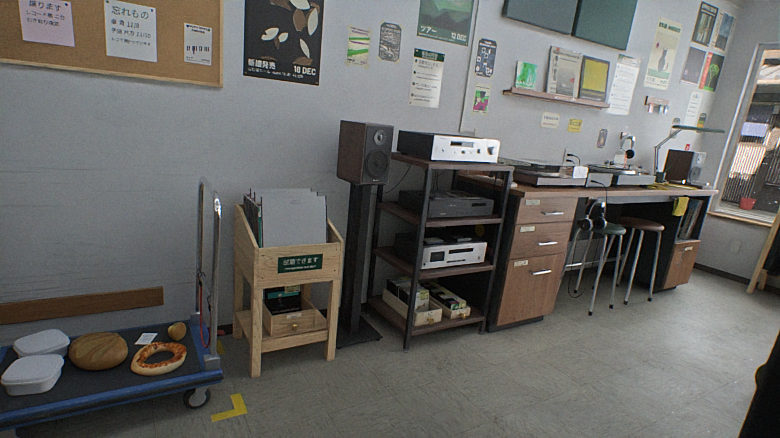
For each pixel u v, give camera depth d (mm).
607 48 3064
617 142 3432
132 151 1760
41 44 1521
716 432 1822
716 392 2119
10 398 1370
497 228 2303
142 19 1647
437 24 2314
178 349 1668
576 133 3146
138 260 1884
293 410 1695
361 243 2141
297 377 1903
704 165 4112
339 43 2073
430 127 2476
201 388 1624
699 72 3754
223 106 1888
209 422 1588
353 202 2158
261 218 1795
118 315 1903
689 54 3600
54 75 1570
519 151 2898
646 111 3517
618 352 2415
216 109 1877
